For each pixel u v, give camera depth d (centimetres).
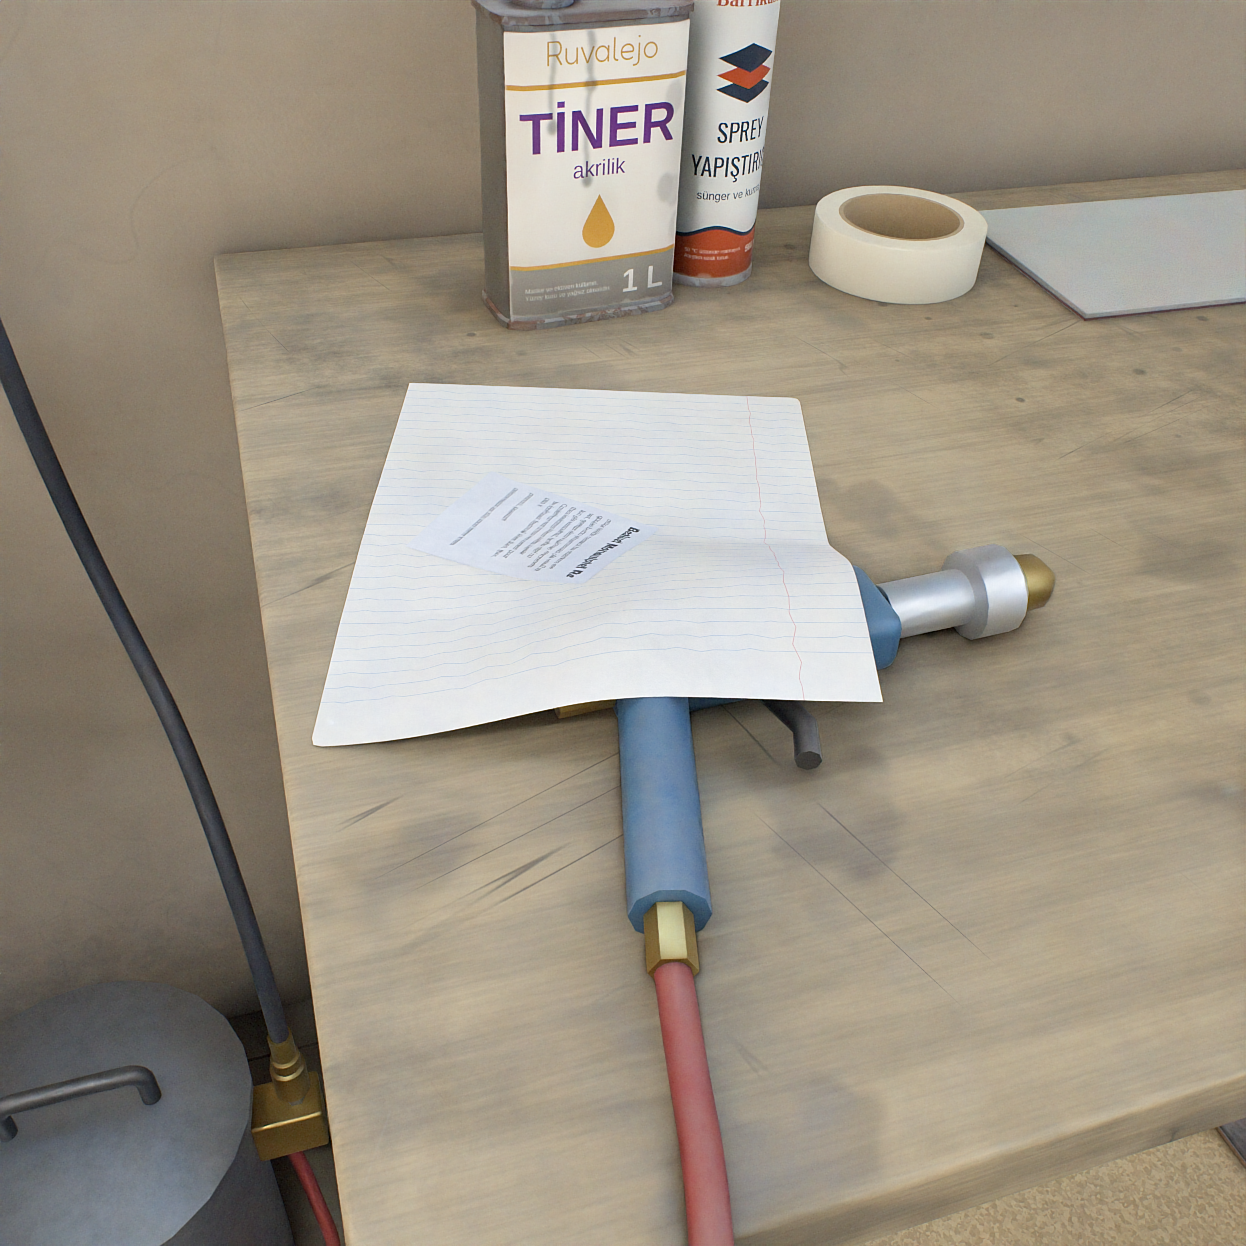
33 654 94.8
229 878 82.9
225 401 86.5
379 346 69.8
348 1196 32.4
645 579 50.1
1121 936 39.9
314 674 48.1
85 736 101.3
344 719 46.0
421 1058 35.5
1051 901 40.9
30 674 95.9
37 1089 86.1
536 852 41.6
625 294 73.3
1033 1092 35.5
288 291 74.9
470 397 65.5
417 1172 32.9
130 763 104.6
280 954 126.8
